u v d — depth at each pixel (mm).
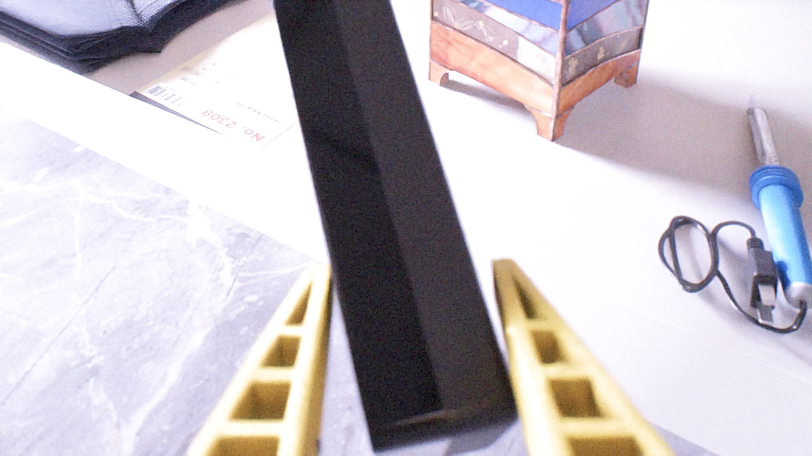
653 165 577
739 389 331
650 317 365
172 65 740
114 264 412
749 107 629
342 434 323
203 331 372
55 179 475
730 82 660
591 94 658
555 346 129
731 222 509
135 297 392
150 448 323
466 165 590
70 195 462
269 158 483
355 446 318
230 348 363
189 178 472
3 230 440
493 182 572
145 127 519
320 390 129
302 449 106
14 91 567
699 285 467
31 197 462
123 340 370
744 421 319
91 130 520
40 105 550
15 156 497
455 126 632
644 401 330
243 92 693
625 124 620
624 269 495
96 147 504
